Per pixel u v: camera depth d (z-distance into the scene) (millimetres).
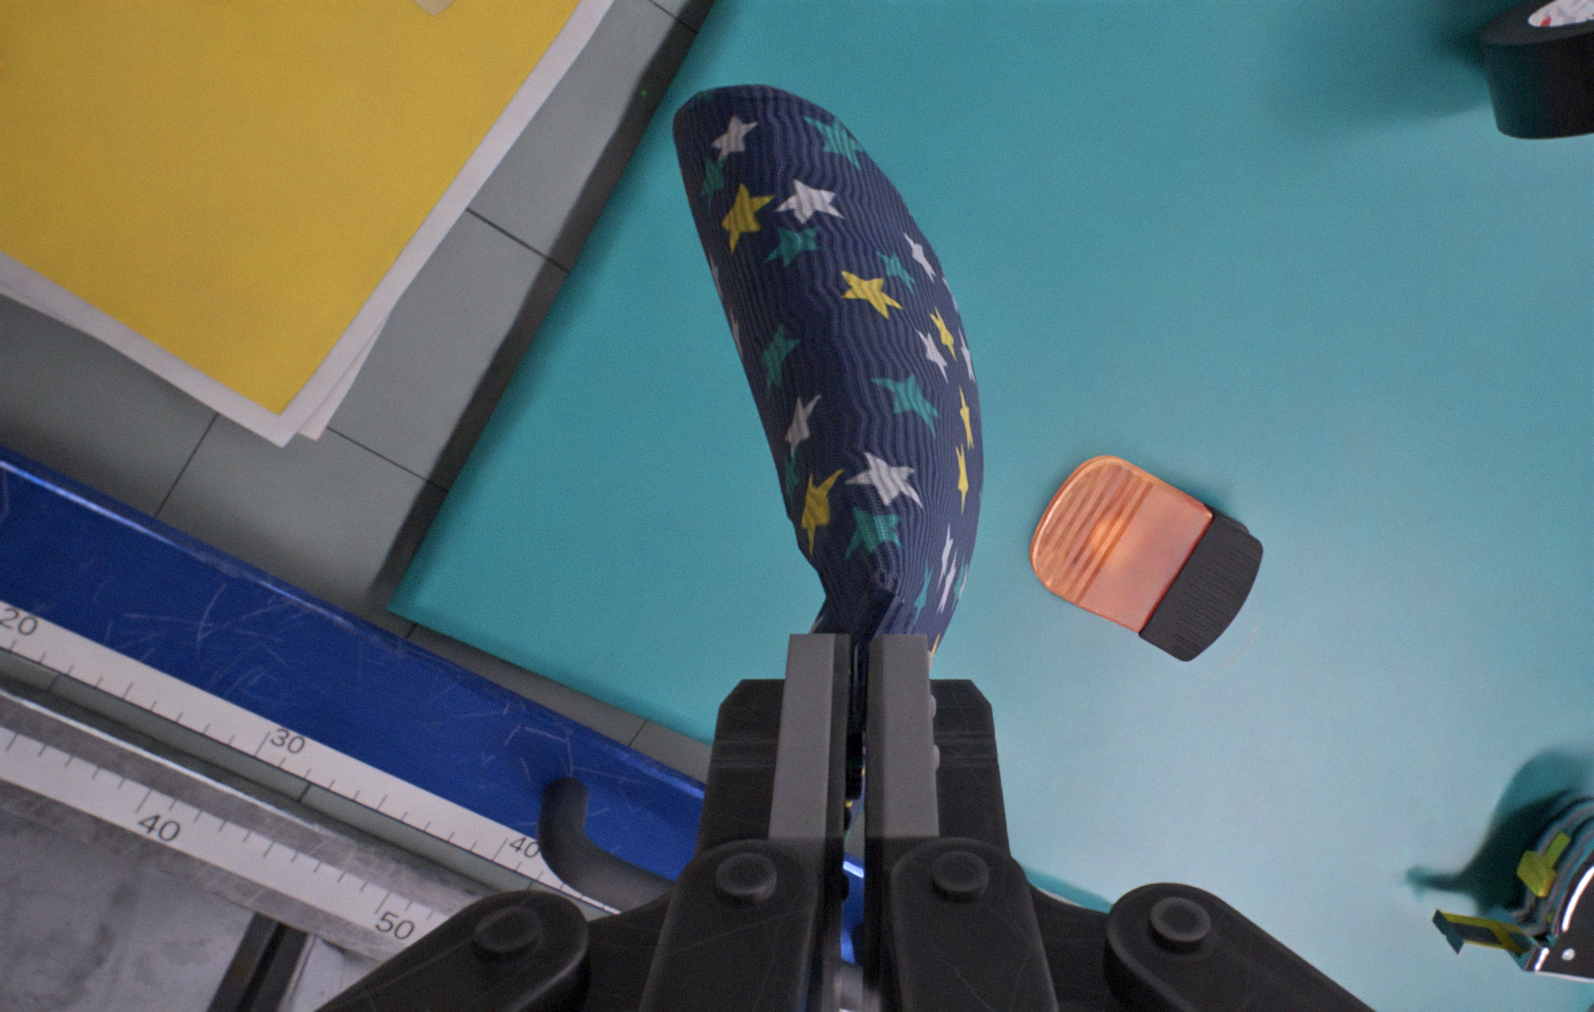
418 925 606
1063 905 128
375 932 604
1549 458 629
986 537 592
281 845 582
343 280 507
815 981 124
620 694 586
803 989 113
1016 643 612
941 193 540
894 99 525
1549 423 622
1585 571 652
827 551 179
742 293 239
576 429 545
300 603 537
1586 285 603
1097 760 640
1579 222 592
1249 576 593
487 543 554
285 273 502
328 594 561
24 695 546
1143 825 656
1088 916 127
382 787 566
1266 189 563
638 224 524
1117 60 535
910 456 194
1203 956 117
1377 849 685
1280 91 550
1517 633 657
